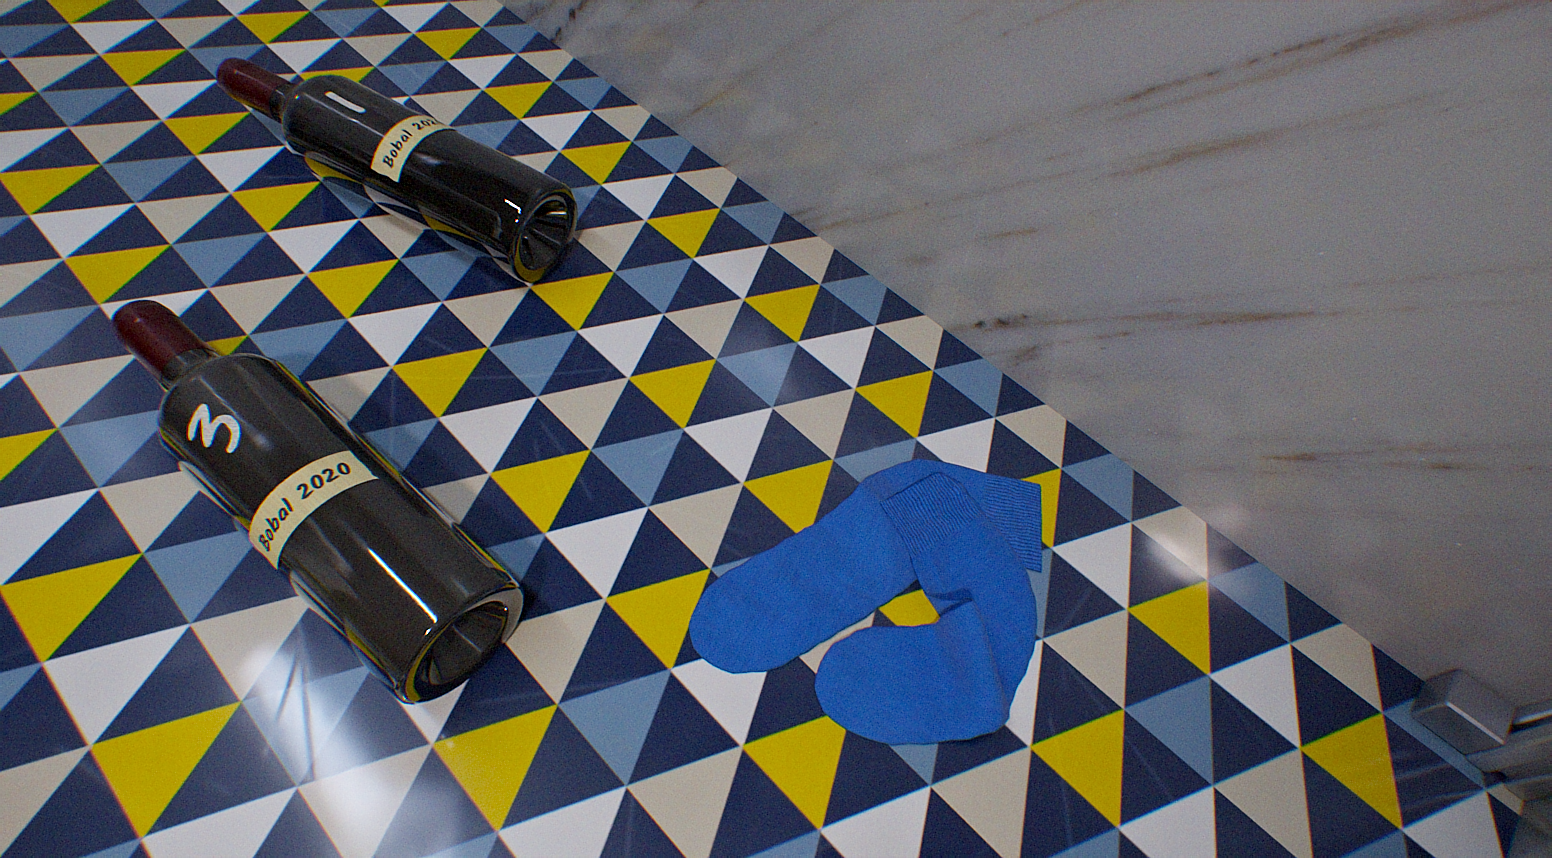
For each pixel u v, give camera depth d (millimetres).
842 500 499
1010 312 537
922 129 506
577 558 458
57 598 416
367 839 368
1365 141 343
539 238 572
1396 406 394
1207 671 458
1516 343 346
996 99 457
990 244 518
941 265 559
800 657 439
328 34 724
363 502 383
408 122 549
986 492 510
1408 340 374
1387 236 357
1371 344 386
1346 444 422
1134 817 408
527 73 722
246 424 401
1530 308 336
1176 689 450
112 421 478
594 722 408
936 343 583
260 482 387
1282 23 341
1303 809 420
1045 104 437
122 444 470
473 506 470
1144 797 414
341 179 566
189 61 680
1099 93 413
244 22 720
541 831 377
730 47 588
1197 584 490
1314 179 365
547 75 723
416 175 535
